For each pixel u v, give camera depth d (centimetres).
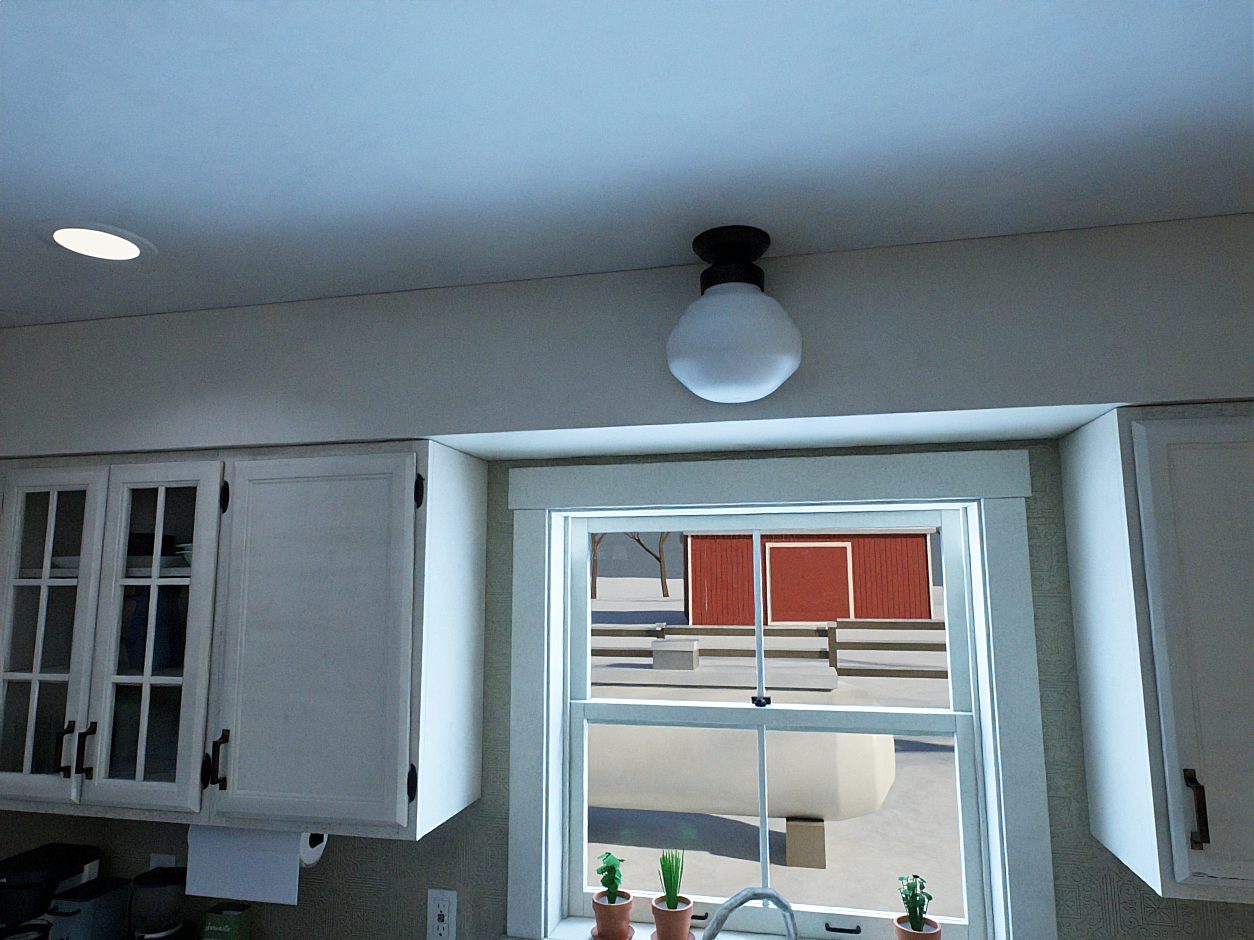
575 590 192.3
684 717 179.2
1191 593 122.3
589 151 108.3
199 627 159.9
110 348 174.2
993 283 134.1
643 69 91.0
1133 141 106.3
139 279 153.4
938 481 161.0
